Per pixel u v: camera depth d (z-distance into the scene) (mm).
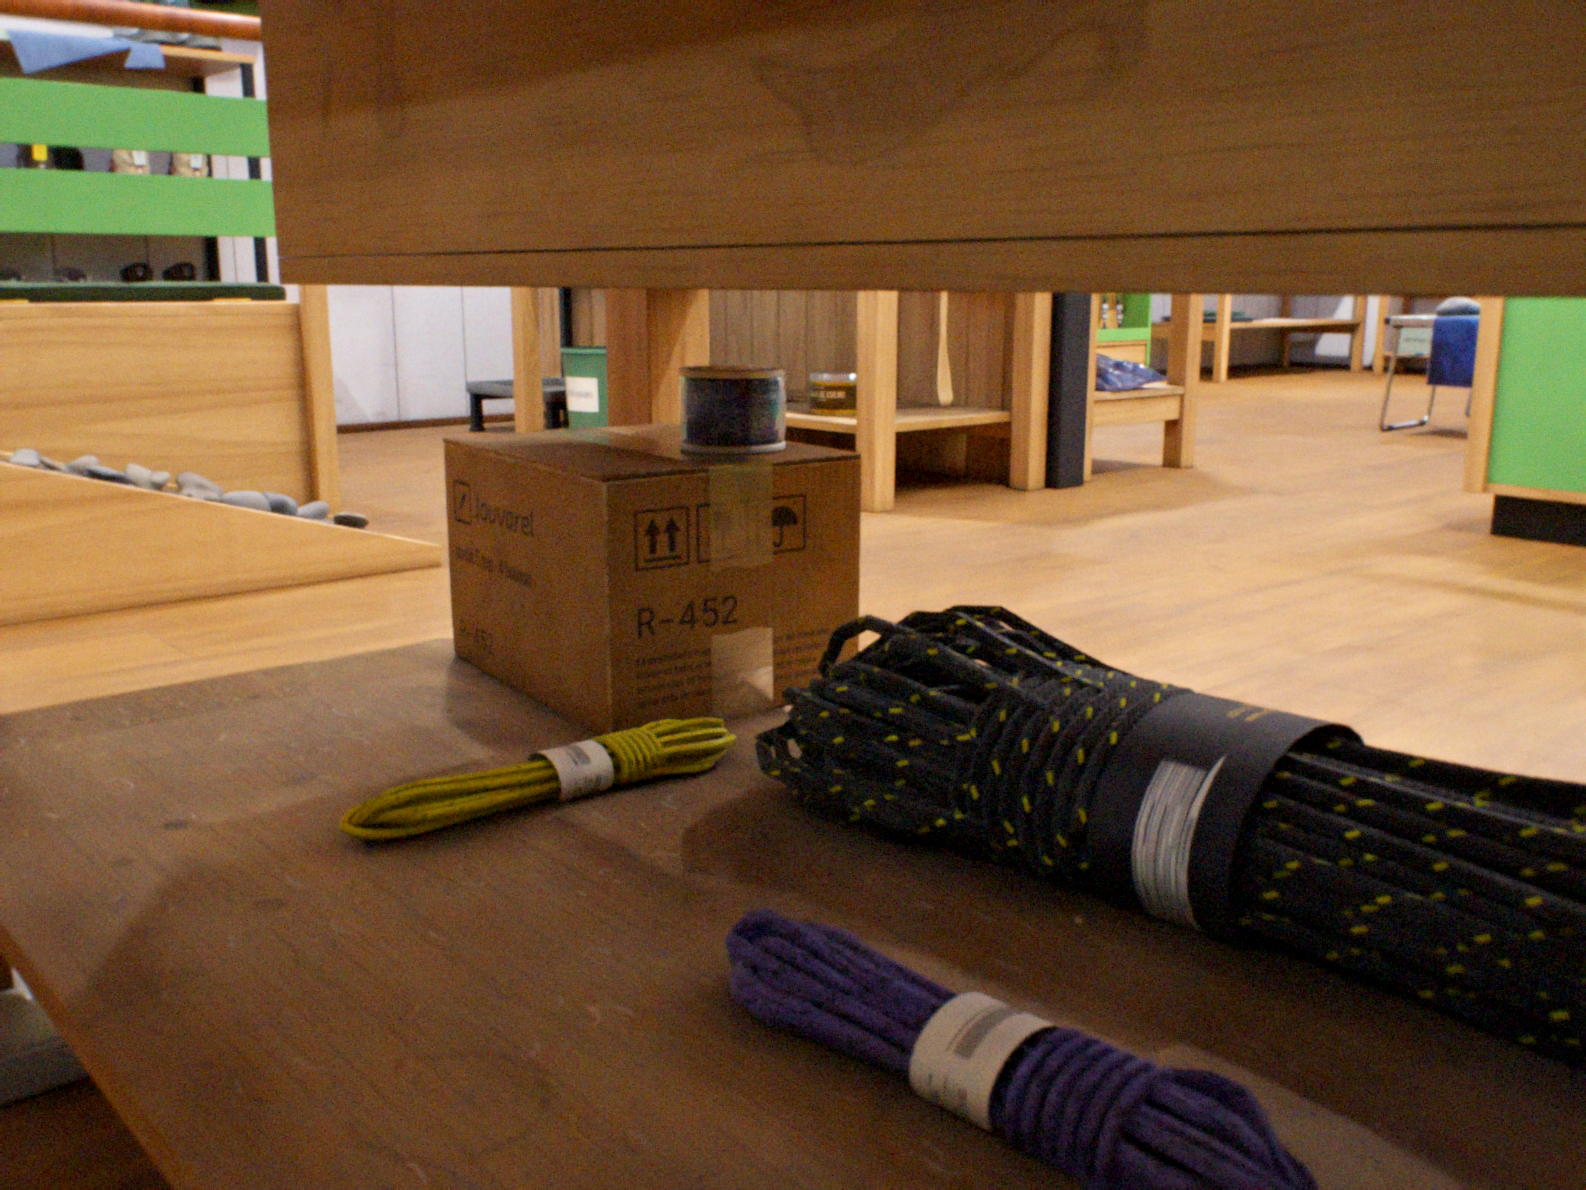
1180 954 626
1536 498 2713
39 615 2089
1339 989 595
